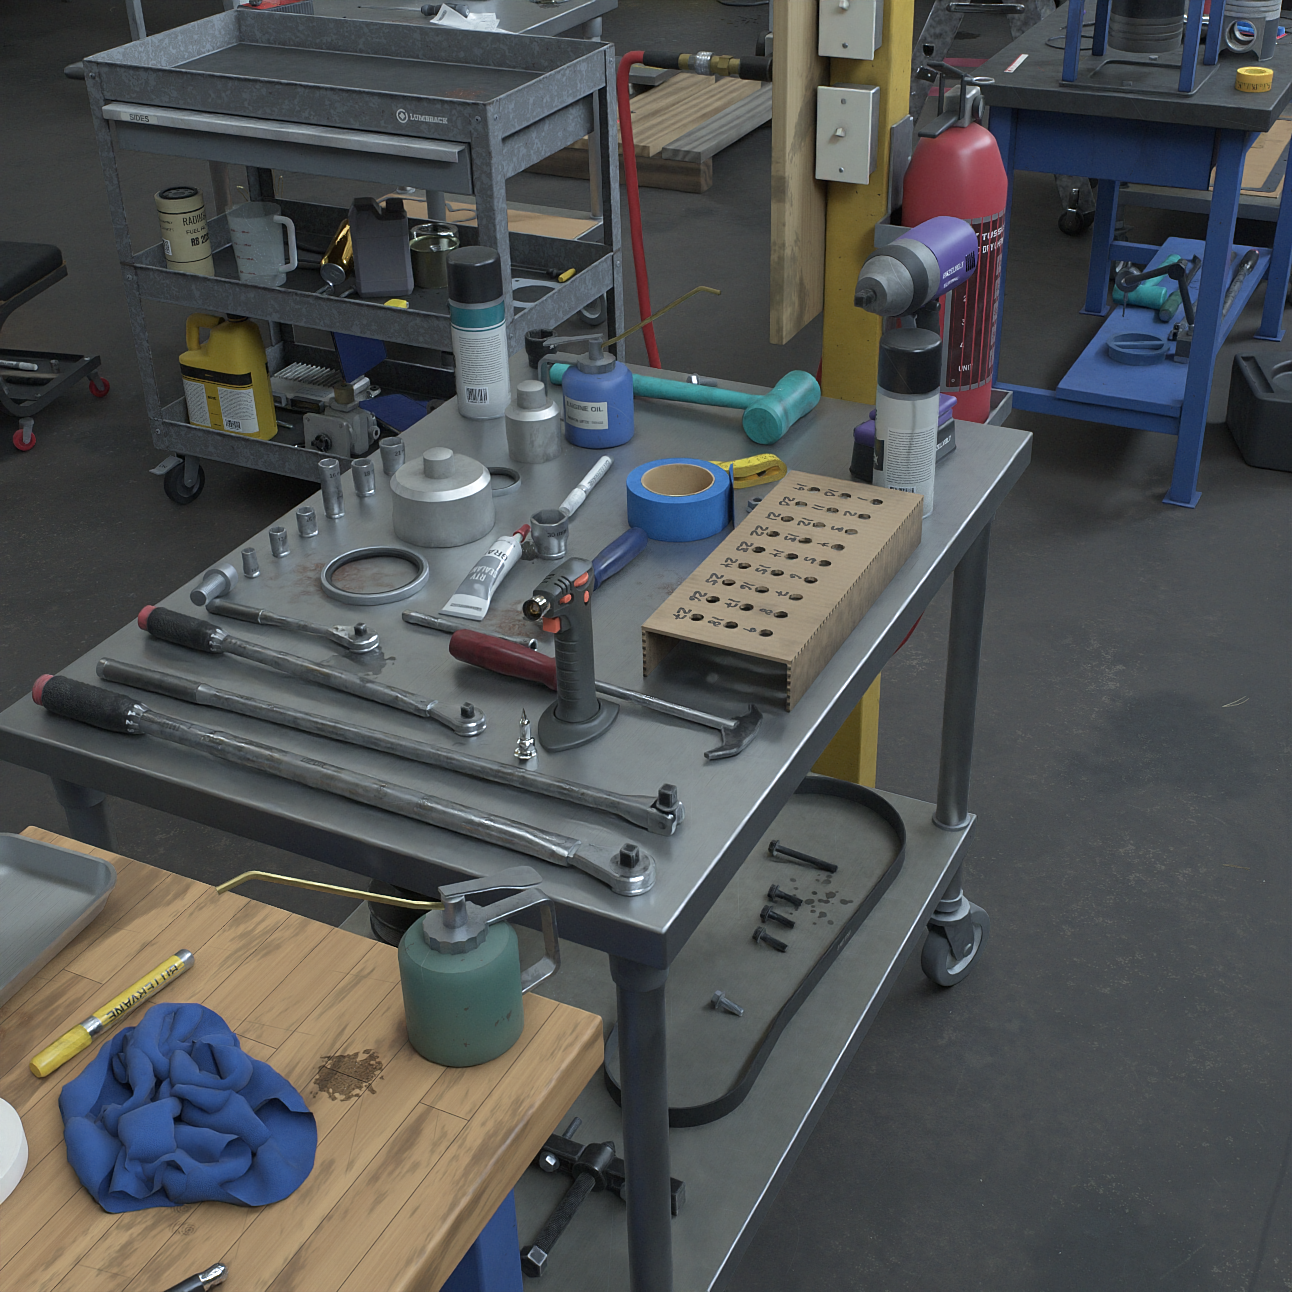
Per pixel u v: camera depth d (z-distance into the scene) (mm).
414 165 3230
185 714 1646
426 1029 1237
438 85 3490
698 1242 1808
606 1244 1809
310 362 4199
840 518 1825
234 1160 1170
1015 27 5103
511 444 2083
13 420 4360
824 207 2293
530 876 1251
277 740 1605
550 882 1423
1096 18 3606
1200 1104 2351
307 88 3254
